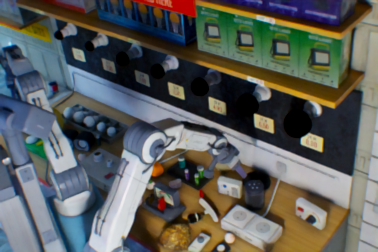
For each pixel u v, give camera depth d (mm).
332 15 1371
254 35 1617
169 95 2256
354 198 1875
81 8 2158
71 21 2125
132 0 1799
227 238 1815
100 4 2055
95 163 2187
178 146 1420
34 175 1358
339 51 1458
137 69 2312
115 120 2478
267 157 2051
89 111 2550
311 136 1837
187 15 1785
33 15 2498
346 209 1909
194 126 1461
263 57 1640
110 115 2561
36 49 2859
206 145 1513
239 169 1696
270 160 2048
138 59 2270
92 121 2447
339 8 1347
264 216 1908
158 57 2173
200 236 1843
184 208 1980
